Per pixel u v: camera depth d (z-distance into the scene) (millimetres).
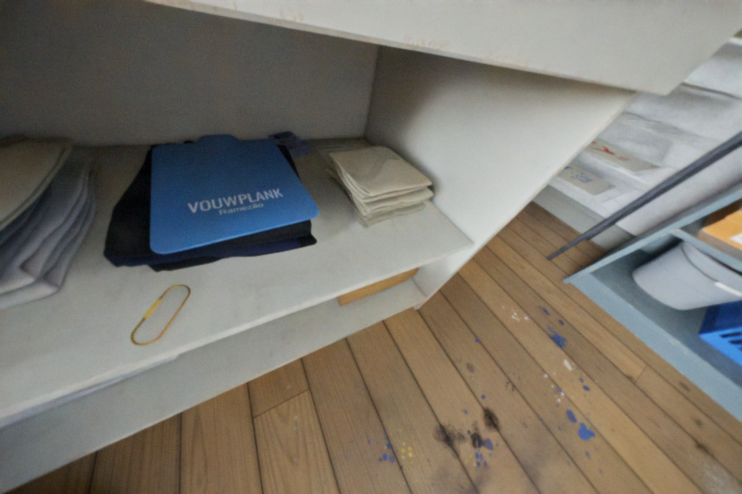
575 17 96
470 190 409
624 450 536
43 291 234
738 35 644
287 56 464
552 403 581
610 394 623
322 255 346
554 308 805
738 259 563
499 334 695
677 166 884
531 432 529
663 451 548
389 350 605
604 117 238
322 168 528
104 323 234
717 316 731
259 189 334
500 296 801
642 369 694
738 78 736
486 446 496
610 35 114
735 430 613
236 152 395
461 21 77
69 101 381
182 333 239
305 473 422
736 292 633
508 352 658
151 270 282
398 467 449
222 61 427
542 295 839
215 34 396
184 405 389
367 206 371
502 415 543
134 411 373
